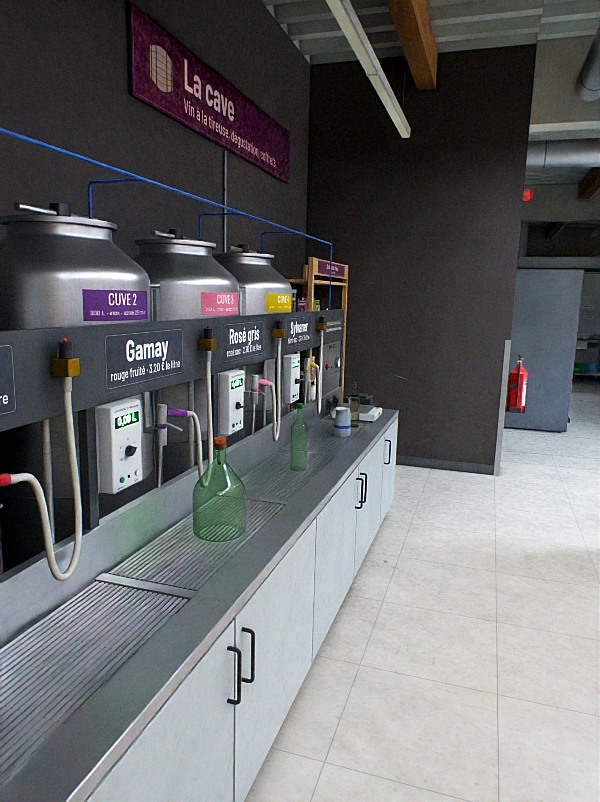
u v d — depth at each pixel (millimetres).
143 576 1761
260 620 1823
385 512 4197
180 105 3345
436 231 5425
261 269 3413
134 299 2000
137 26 2906
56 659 1349
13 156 2264
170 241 2622
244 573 1785
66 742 1102
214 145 3825
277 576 1950
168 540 2018
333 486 2621
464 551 3912
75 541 1597
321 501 2431
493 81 5085
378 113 5414
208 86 3638
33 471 1903
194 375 2233
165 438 1911
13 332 1367
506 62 5032
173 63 3241
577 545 4057
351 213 5634
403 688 2526
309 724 2300
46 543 1440
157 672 1311
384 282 5644
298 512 2296
